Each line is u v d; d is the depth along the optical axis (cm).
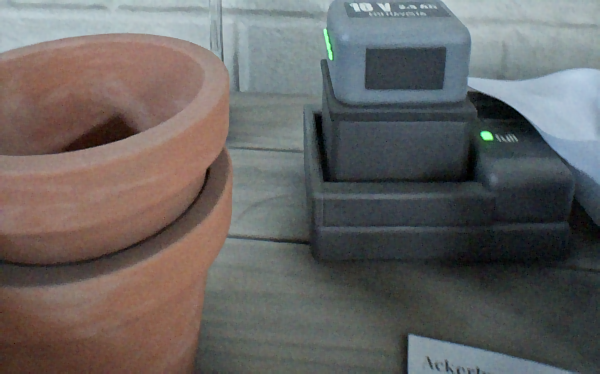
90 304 19.1
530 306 31.1
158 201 19.5
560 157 35.0
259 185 41.1
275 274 33.2
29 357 20.9
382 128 32.8
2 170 17.4
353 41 31.4
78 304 19.0
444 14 33.5
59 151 27.5
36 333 19.2
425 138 33.0
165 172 19.3
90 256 19.8
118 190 18.4
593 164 34.7
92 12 55.4
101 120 28.1
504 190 32.0
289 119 49.9
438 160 33.5
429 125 32.8
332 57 33.1
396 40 31.5
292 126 48.8
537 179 32.0
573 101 43.2
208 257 22.2
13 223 17.9
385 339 29.1
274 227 36.9
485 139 35.2
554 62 51.0
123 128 28.3
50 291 18.6
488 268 33.6
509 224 33.0
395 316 30.4
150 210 20.4
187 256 21.0
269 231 36.6
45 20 56.3
